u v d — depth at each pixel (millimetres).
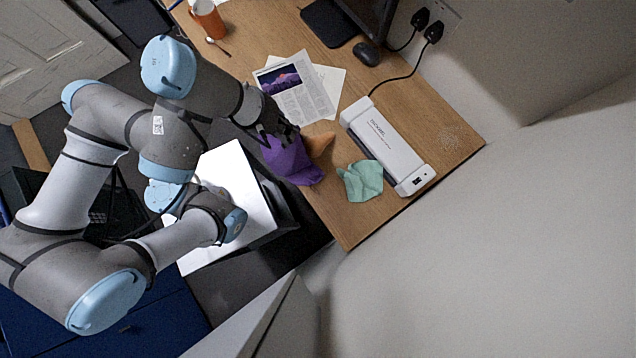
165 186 457
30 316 624
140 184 1429
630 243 122
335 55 753
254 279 1287
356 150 675
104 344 734
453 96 689
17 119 1532
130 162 1464
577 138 288
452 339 144
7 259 231
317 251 1283
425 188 645
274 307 211
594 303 108
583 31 386
